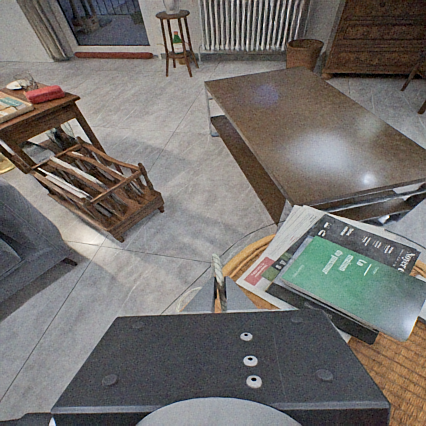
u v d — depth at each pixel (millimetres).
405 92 2155
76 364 1007
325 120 1232
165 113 2179
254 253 739
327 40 2476
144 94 2423
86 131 1509
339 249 608
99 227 1267
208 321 155
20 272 1027
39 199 1609
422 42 1983
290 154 1088
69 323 1110
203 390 107
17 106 1261
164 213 1473
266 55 2692
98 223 1223
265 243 760
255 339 136
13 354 1045
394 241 688
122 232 1289
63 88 2617
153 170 1718
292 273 577
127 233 1398
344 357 120
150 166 1747
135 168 1175
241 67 2674
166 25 2632
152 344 138
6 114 1200
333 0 2210
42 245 1043
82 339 1065
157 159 1790
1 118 1192
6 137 1230
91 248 1351
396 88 2206
